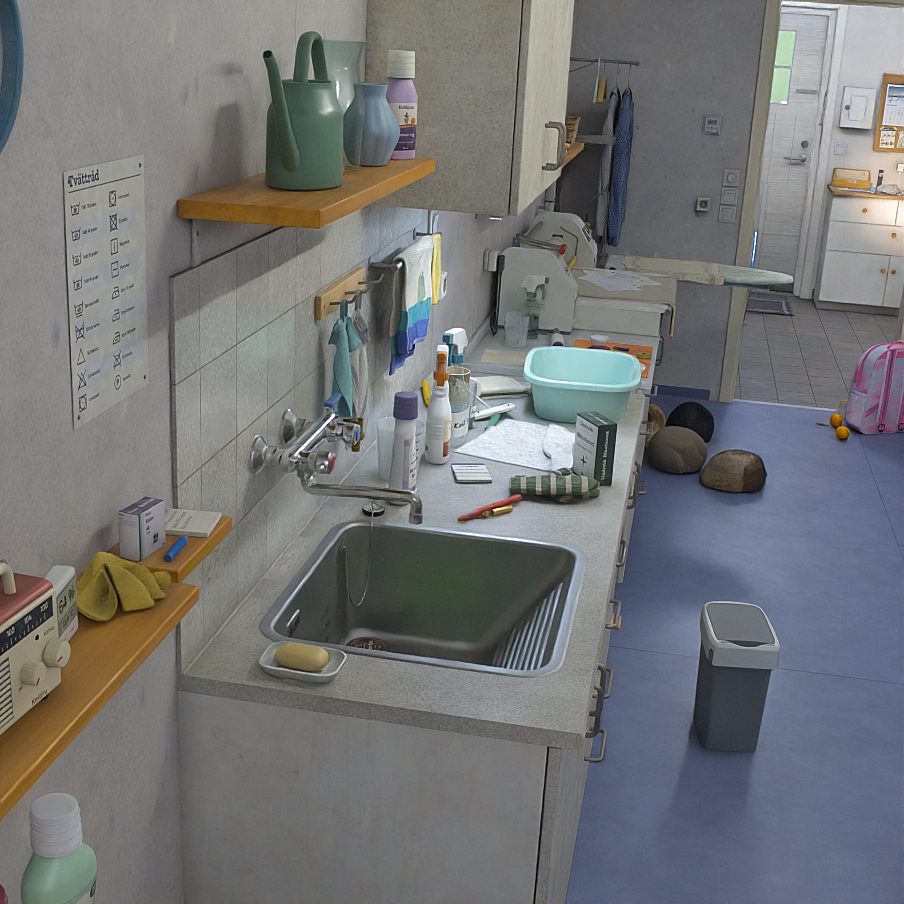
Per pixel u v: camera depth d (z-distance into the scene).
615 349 4.330
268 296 2.089
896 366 6.221
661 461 5.572
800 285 9.558
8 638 1.148
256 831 1.949
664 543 4.818
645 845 3.022
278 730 1.883
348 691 1.867
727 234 6.441
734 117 6.259
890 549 4.877
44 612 1.204
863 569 4.678
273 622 2.061
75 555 1.510
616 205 6.010
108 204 1.488
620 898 2.830
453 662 1.964
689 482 5.484
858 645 4.085
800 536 4.957
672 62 6.234
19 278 1.309
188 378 1.783
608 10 6.215
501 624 2.482
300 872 1.958
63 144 1.368
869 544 4.915
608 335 4.541
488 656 2.456
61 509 1.461
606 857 2.970
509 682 1.918
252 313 2.020
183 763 1.936
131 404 1.622
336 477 2.659
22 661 1.177
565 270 4.474
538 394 3.173
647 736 3.494
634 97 6.320
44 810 1.278
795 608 4.328
